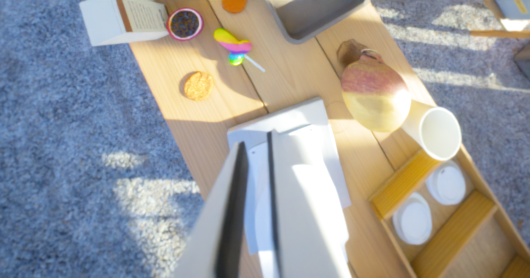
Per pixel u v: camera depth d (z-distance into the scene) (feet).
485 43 4.711
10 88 3.146
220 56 1.102
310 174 0.781
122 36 0.714
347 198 0.999
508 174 4.079
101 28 0.682
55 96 3.167
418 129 0.898
